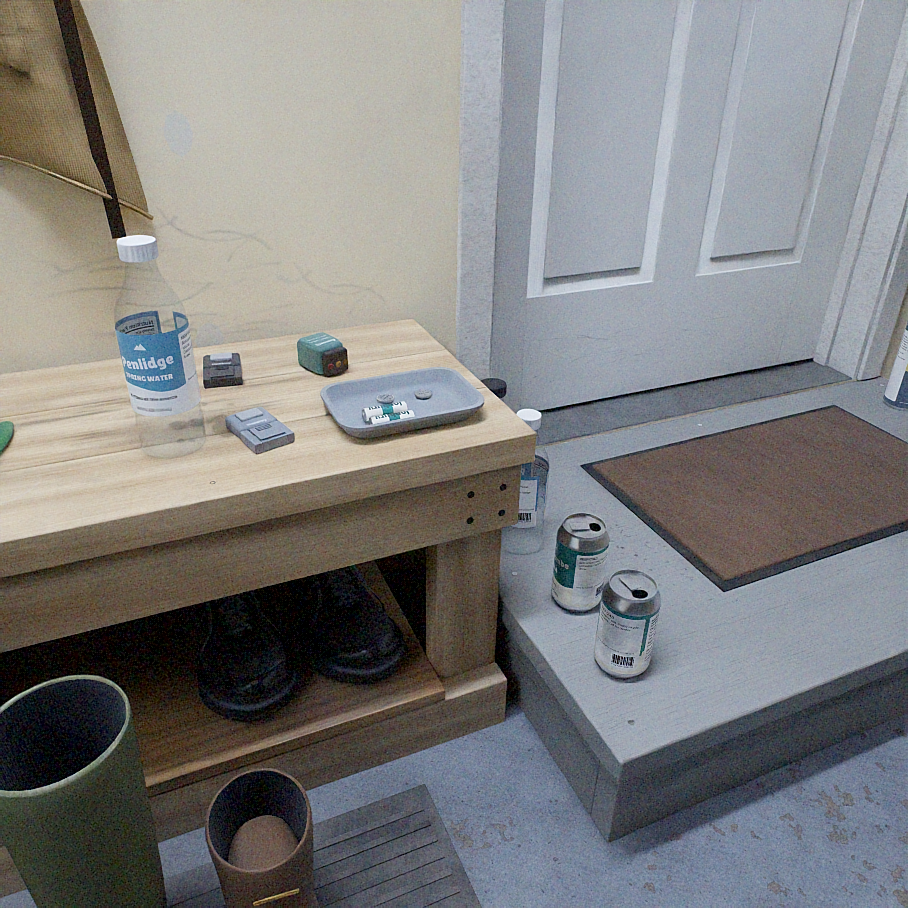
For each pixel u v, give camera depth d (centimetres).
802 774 101.5
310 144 99.5
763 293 158.4
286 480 75.4
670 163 135.1
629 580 88.5
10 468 76.3
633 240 139.5
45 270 93.8
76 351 99.6
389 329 110.5
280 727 94.1
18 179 88.4
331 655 99.5
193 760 89.8
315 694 98.7
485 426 85.7
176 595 76.8
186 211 97.2
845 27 137.4
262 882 69.4
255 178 98.7
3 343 95.7
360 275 110.4
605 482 128.6
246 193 99.1
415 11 97.2
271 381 94.8
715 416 150.8
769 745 97.9
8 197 88.8
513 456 85.0
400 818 94.3
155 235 97.0
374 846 91.1
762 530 116.8
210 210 98.3
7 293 93.3
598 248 137.2
